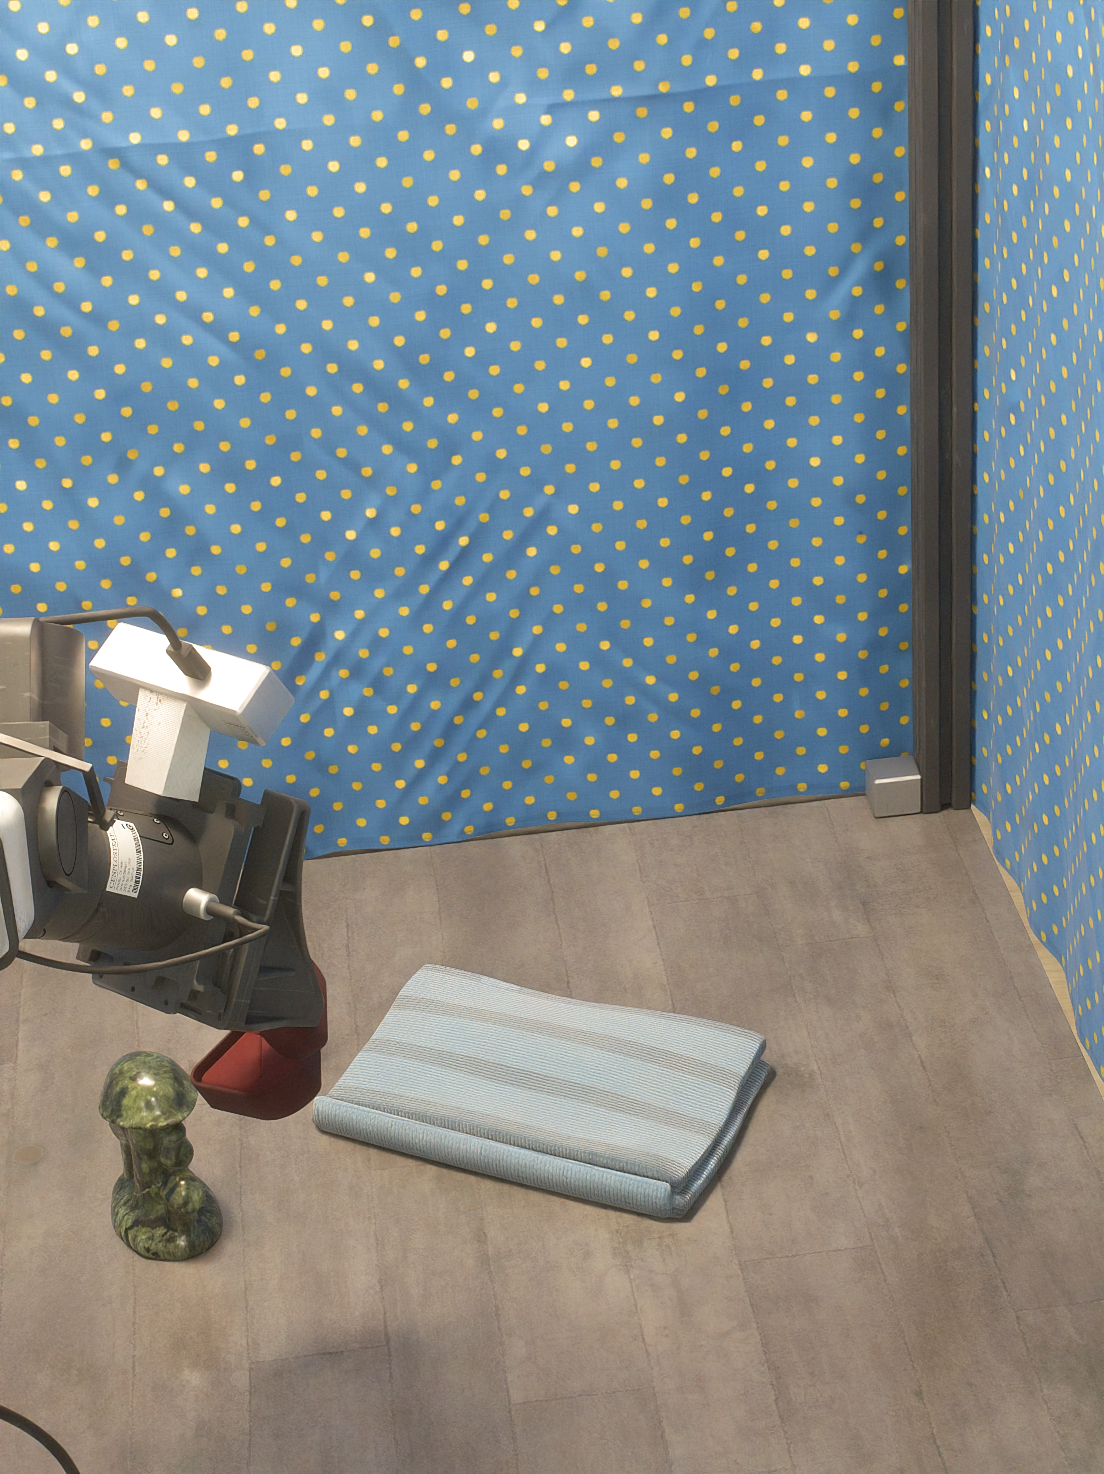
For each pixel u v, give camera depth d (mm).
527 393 1695
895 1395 1383
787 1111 1573
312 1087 1341
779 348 1699
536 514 1733
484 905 1764
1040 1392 1378
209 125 1591
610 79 1606
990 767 1785
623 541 1743
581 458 1715
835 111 1629
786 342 1697
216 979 1243
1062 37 1425
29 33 1557
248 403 1672
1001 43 1537
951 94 1601
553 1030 1602
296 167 1612
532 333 1677
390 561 1730
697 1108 1547
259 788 1794
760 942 1711
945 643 1769
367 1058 1602
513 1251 1490
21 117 1579
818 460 1734
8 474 1683
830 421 1721
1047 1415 1365
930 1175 1520
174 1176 1485
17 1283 1494
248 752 1782
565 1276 1471
